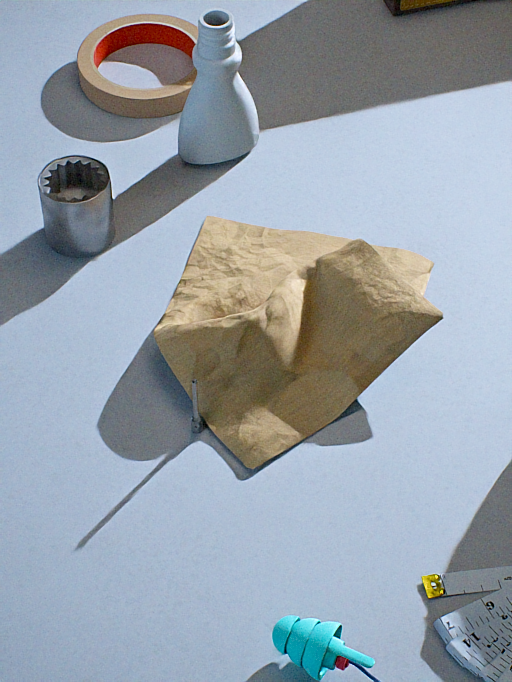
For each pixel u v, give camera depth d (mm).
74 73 1029
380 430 815
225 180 954
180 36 1039
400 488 788
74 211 873
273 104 1008
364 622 732
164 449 805
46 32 1061
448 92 1018
